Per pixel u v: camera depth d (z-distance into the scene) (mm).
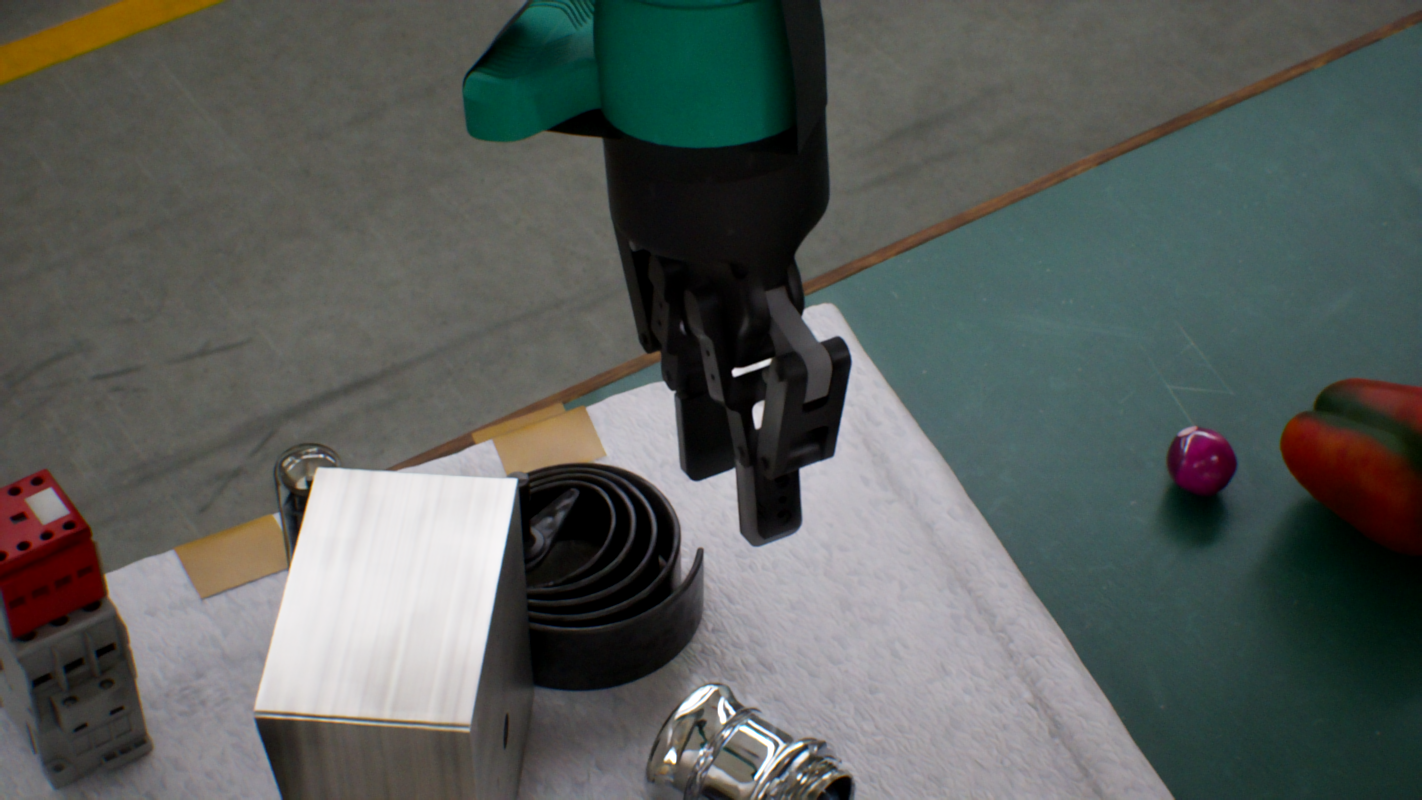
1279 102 1566
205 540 1272
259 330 2559
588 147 2753
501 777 1113
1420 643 1270
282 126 2781
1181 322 1431
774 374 947
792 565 1261
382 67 2851
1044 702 1195
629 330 2557
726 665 1218
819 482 1300
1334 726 1234
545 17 966
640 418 1331
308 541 1090
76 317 2573
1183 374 1402
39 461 2435
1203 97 2811
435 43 2880
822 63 937
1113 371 1404
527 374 2515
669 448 1317
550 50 949
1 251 2643
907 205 2686
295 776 1048
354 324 2565
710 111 917
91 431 2463
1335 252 1471
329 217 2677
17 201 2698
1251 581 1299
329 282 2608
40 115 2798
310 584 1074
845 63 2852
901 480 1291
